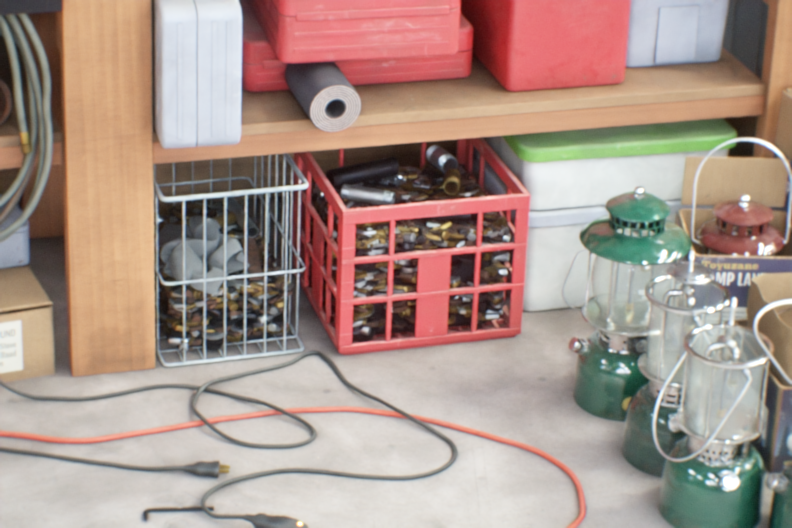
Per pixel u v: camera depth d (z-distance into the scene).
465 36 3.914
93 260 3.747
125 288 3.785
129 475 3.554
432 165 4.156
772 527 3.430
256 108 3.799
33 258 4.227
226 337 3.918
